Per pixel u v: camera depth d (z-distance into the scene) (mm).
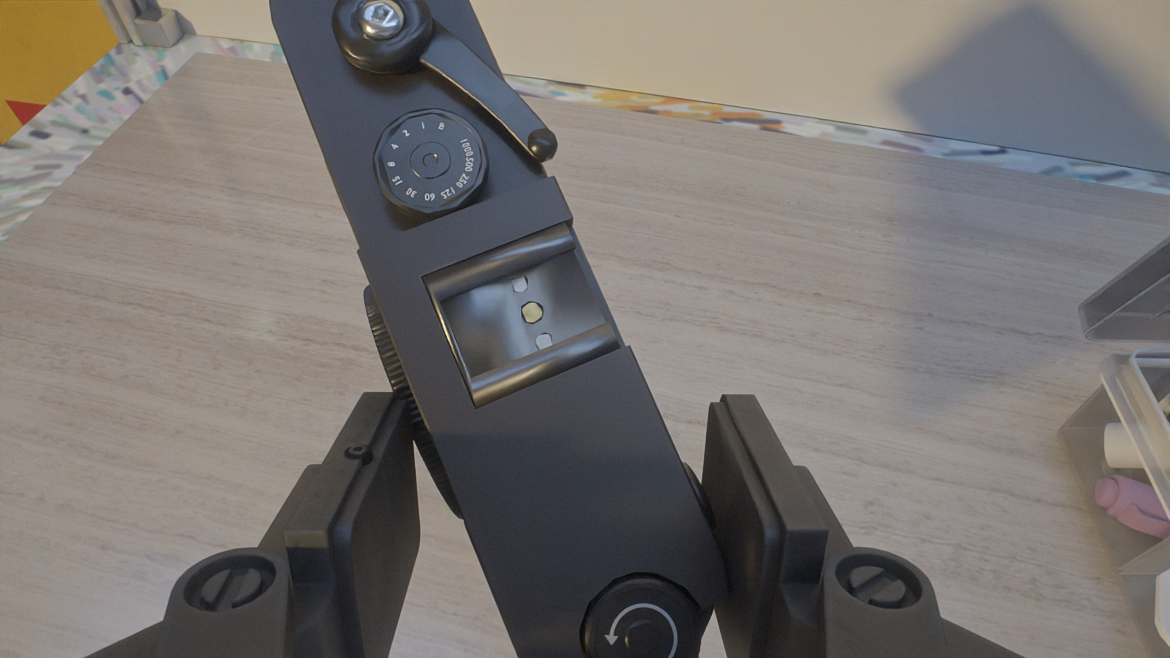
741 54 390
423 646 238
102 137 406
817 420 289
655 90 421
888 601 79
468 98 120
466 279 109
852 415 290
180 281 337
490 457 105
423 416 105
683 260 342
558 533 104
